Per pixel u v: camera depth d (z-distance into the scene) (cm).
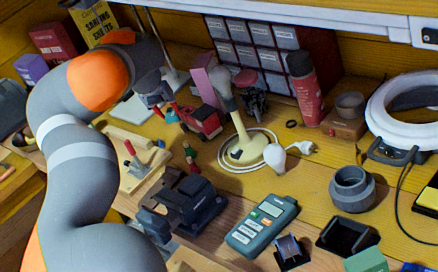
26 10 228.8
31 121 118.8
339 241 126.7
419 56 151.3
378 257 103.8
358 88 166.8
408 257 119.4
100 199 106.4
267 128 166.7
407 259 119.1
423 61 151.6
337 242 126.7
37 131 115.9
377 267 103.3
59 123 113.6
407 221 126.2
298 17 67.1
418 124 87.3
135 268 93.0
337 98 154.2
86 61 117.2
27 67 214.1
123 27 221.8
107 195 107.6
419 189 131.8
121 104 201.0
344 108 150.2
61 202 101.5
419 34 56.9
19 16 227.3
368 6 58.6
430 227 123.1
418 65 153.6
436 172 132.4
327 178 143.9
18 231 249.2
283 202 137.9
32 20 231.6
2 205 193.8
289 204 136.8
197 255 200.8
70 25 244.0
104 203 107.7
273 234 133.7
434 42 55.7
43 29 223.9
